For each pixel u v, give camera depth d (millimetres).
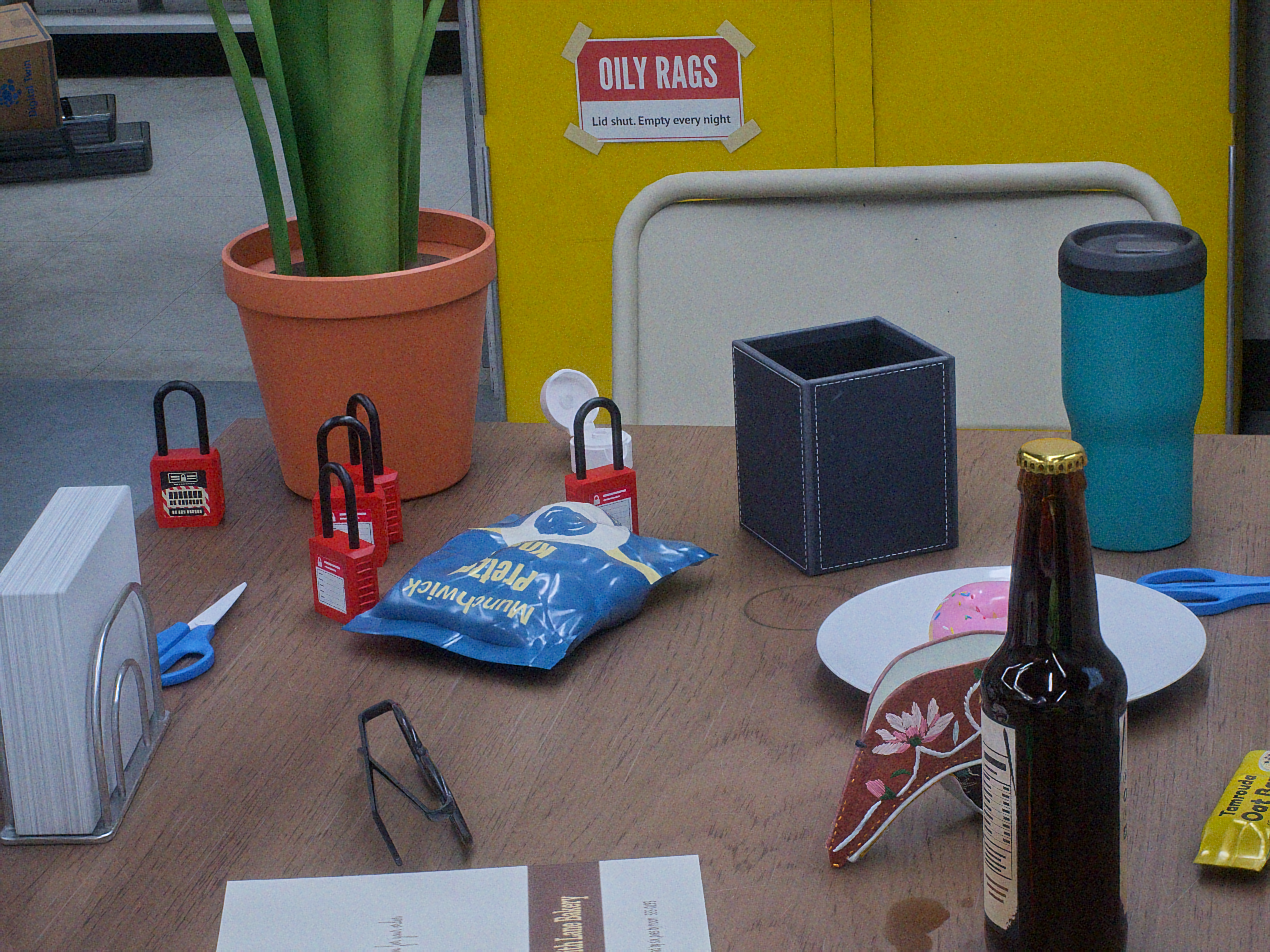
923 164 3839
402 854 1493
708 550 1849
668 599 1780
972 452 1987
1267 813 1442
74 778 1511
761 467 1836
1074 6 3739
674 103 3873
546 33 3878
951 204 2490
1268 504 1874
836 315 2487
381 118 1887
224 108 6431
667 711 1634
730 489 1946
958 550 1829
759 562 1827
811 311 2488
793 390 1775
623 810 1526
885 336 1864
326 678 1698
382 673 1701
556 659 1669
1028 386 2459
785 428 1794
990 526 1863
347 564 1752
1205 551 1808
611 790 1548
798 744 1588
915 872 1449
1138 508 1801
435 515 1928
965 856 1462
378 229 1912
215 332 4938
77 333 4971
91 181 5905
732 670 1680
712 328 2487
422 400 1926
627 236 2488
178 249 5416
